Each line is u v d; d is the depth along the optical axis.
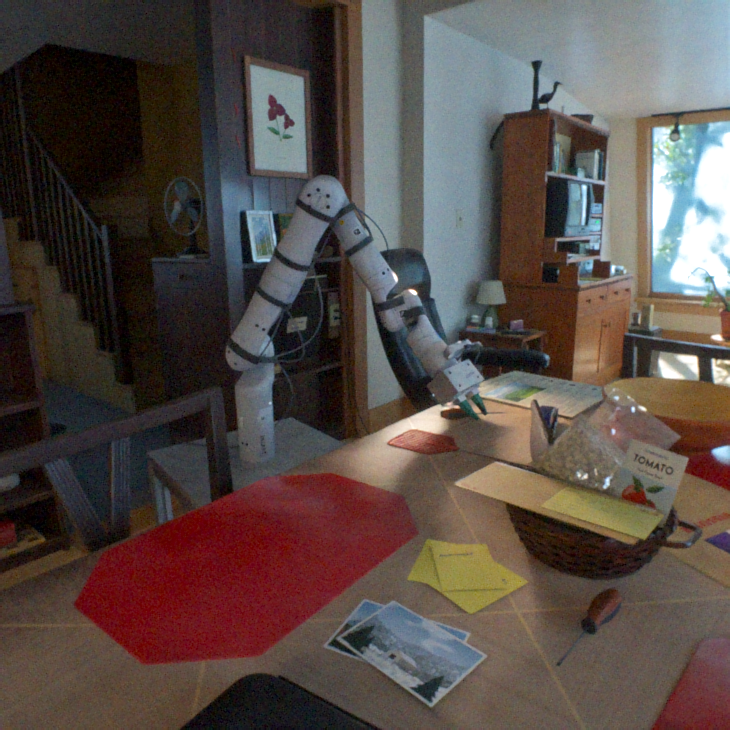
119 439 0.889
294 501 0.893
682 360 4.955
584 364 3.702
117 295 3.584
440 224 3.341
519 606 0.636
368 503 0.883
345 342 3.100
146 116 4.649
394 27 2.991
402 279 2.561
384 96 3.013
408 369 2.534
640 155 5.132
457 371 1.259
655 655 0.553
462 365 1.285
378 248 3.161
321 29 2.767
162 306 2.953
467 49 3.295
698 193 5.063
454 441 1.129
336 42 2.726
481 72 3.445
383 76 2.983
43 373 4.648
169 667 0.551
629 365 1.454
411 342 1.296
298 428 1.686
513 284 3.671
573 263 3.995
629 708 0.490
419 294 2.745
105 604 0.644
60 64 4.989
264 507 0.874
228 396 2.618
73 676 0.537
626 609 0.624
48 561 2.043
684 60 3.581
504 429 1.201
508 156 3.531
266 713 0.452
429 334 1.284
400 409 3.517
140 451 3.091
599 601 0.602
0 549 1.966
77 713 0.493
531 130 3.401
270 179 2.695
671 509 0.699
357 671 0.545
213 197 2.405
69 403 3.985
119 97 5.450
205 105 2.324
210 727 0.438
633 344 1.447
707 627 0.588
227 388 2.610
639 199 5.324
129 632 0.597
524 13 2.917
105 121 5.386
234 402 2.595
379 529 0.805
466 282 3.660
